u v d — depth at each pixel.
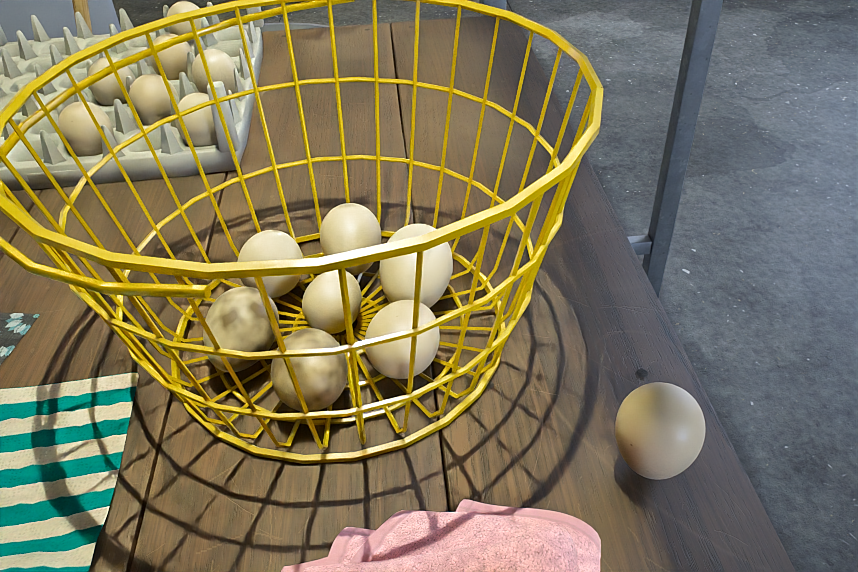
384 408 0.423
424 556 0.320
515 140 0.672
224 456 0.407
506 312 0.491
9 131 0.653
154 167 0.635
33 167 0.624
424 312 0.427
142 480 0.397
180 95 0.705
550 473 0.391
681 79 1.193
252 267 0.259
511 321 0.395
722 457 0.395
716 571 0.345
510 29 0.884
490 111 0.719
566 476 0.389
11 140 0.388
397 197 0.605
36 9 1.955
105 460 0.407
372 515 0.375
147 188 0.632
